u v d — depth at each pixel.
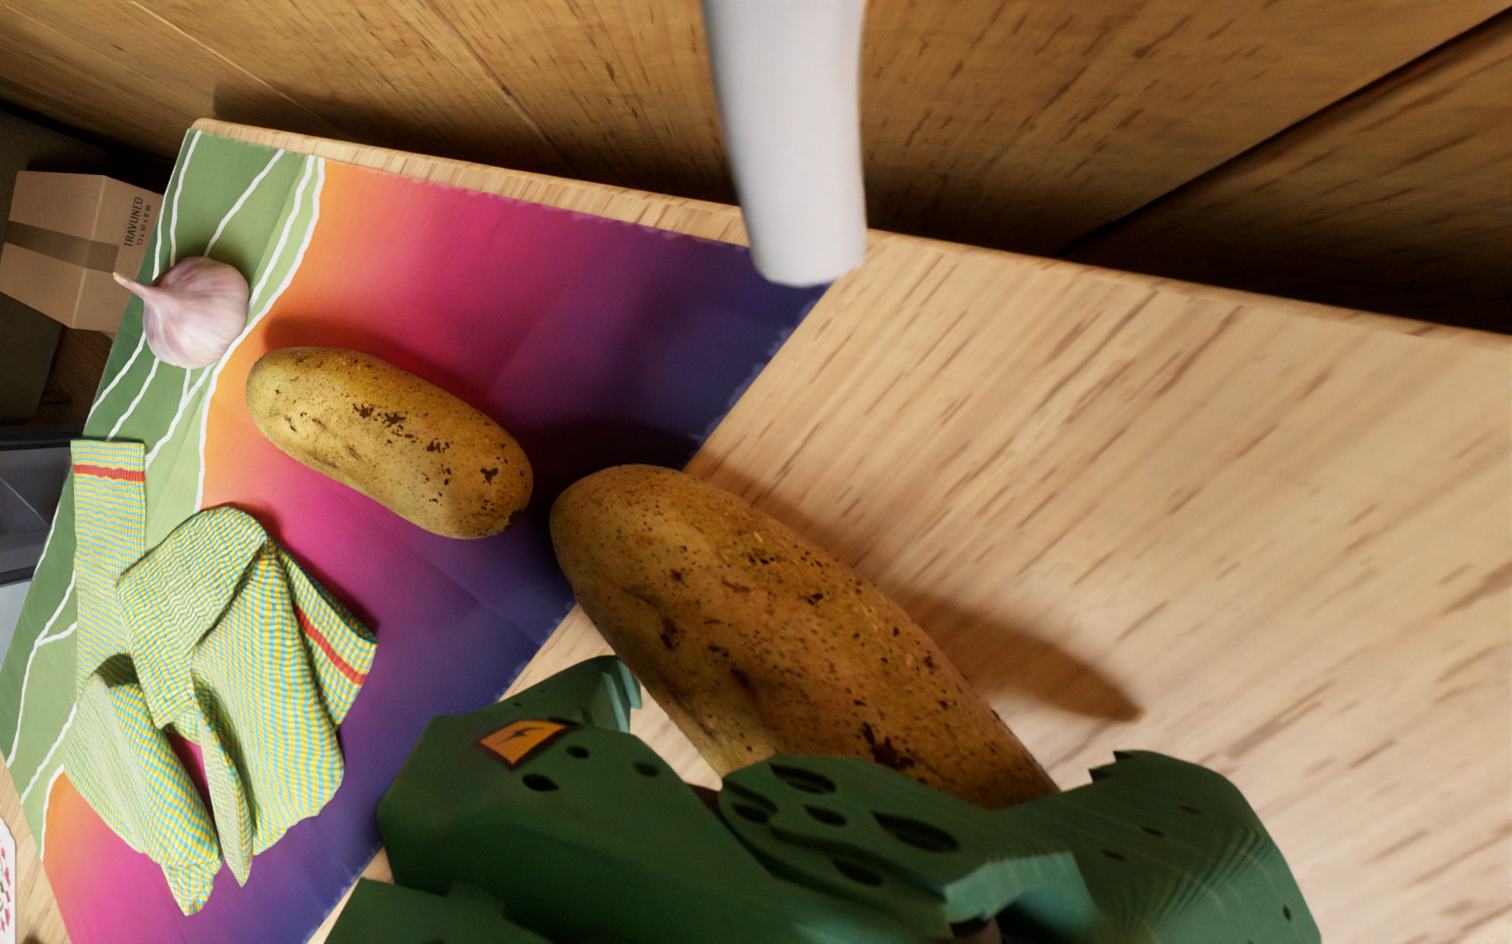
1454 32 0.070
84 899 0.328
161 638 0.274
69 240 0.911
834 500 0.119
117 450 0.323
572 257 0.159
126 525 0.310
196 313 0.232
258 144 0.257
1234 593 0.088
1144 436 0.094
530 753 0.087
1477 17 0.067
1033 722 0.100
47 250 0.971
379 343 0.204
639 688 0.134
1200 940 0.063
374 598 0.199
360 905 0.086
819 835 0.065
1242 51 0.082
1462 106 0.078
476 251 0.179
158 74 0.377
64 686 0.361
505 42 0.158
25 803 0.392
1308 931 0.067
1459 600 0.076
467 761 0.097
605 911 0.070
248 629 0.213
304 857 0.214
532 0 0.133
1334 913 0.081
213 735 0.225
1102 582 0.096
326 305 0.222
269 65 0.263
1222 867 0.067
